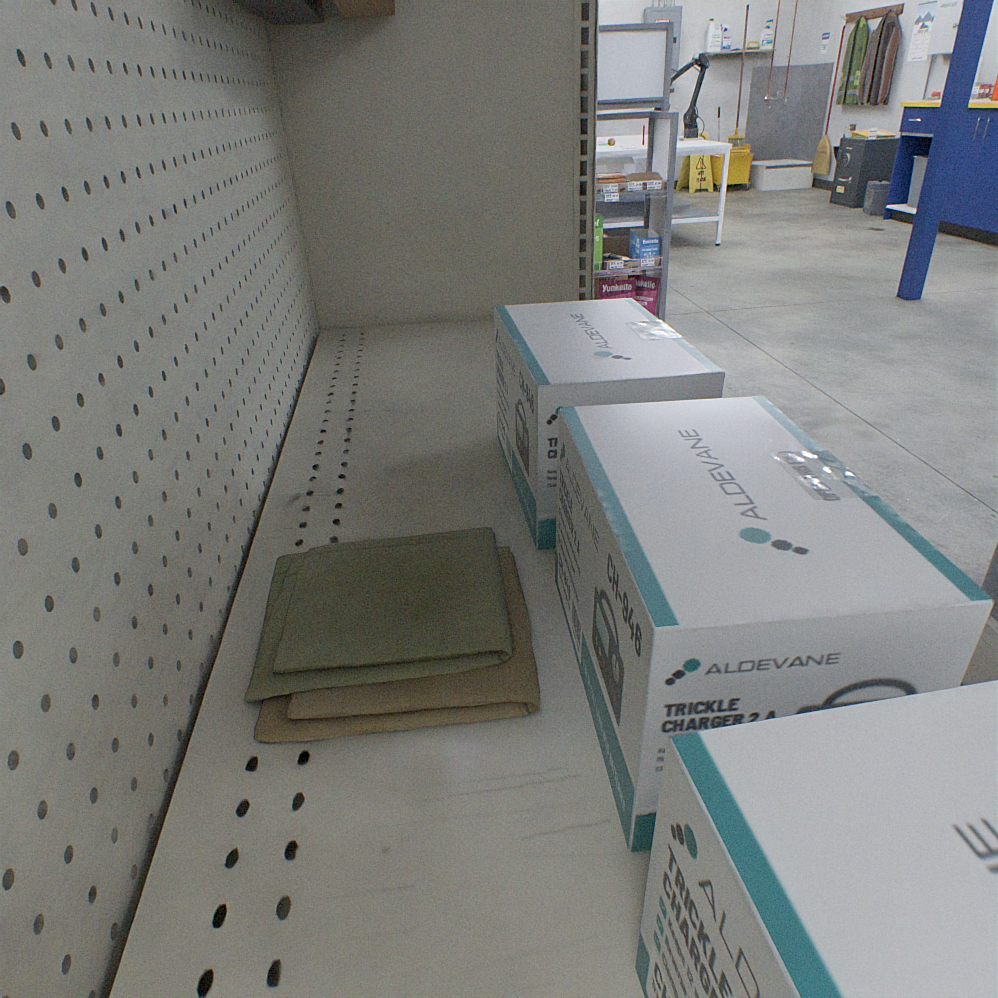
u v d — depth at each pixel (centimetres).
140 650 33.3
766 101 803.1
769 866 16.7
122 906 29.0
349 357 89.8
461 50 87.9
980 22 324.3
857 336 339.2
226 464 50.4
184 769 34.8
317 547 51.2
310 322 96.4
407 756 35.2
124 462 33.7
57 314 28.9
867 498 31.5
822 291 412.9
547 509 49.2
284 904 30.4
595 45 89.3
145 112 41.4
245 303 60.9
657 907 22.8
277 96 85.6
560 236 100.6
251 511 55.8
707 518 30.3
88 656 28.5
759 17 761.9
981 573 176.0
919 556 27.5
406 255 99.2
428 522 54.6
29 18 29.0
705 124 808.3
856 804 18.1
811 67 777.4
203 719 37.7
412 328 100.4
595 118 93.2
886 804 18.1
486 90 90.4
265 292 69.5
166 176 43.9
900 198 597.7
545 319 57.7
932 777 18.7
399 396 77.7
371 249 98.2
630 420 39.6
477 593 43.2
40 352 27.3
